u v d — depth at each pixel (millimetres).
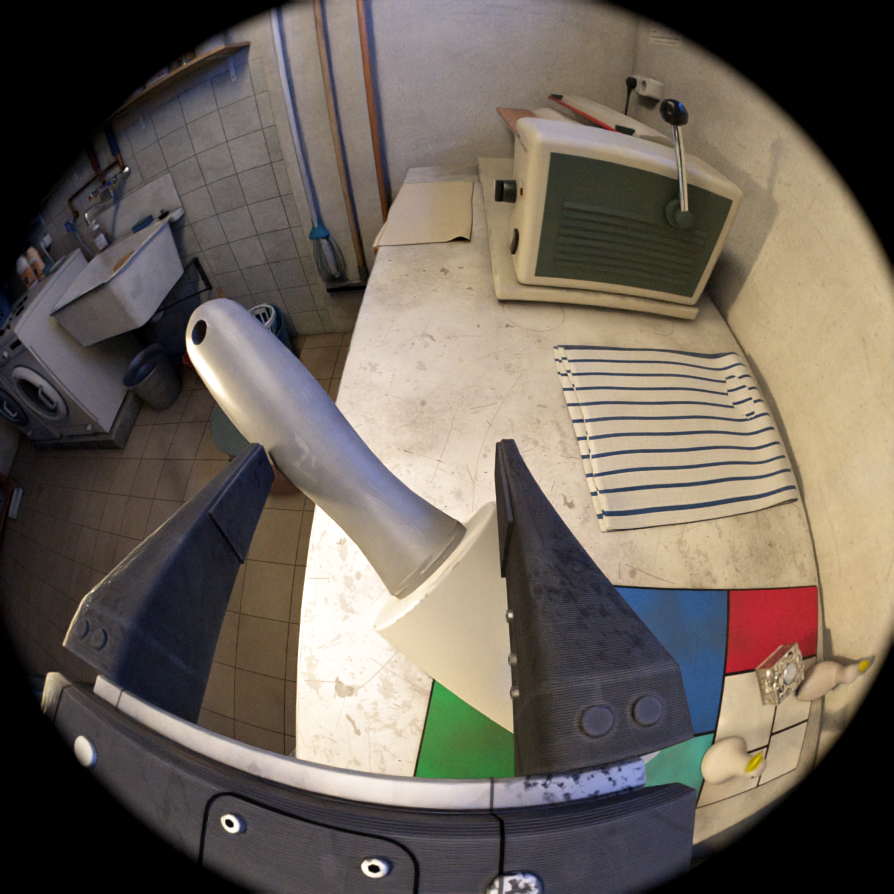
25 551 1083
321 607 351
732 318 551
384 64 626
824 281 285
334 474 98
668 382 478
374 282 604
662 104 220
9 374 790
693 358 502
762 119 246
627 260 454
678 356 503
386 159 952
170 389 1474
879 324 194
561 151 323
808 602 304
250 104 665
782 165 268
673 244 409
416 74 668
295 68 584
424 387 483
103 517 1226
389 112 791
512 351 511
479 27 504
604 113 473
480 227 700
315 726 287
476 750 276
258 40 437
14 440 1443
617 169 330
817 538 343
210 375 101
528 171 361
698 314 568
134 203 847
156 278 956
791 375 407
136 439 1436
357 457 100
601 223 407
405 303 570
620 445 428
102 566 1108
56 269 790
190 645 58
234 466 87
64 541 1147
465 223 707
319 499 101
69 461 1391
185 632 58
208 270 1273
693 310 517
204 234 1106
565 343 519
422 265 625
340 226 1185
